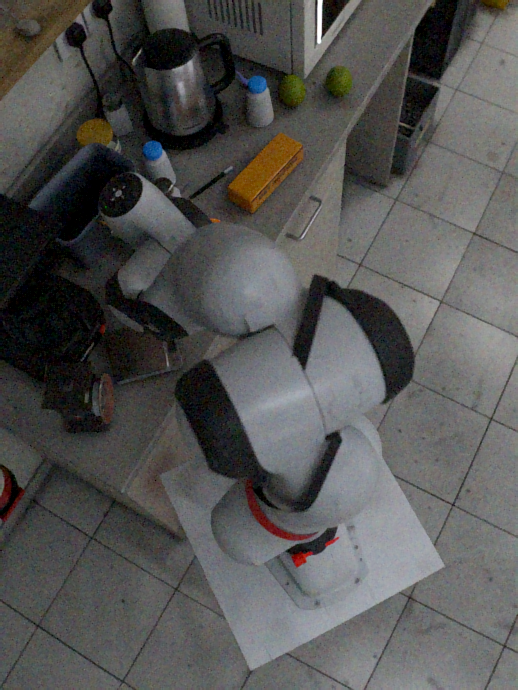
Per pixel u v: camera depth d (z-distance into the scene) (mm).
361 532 1192
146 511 1516
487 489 2011
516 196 2419
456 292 2277
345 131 1451
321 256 1900
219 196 1398
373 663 1834
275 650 1119
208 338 1272
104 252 1359
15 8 956
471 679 1799
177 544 1995
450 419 2104
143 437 1203
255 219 1371
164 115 1378
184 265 659
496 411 2106
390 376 583
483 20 2786
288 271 618
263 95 1395
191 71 1300
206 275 608
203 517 1217
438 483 2027
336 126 1457
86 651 1882
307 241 1683
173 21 1405
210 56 1560
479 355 2183
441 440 2079
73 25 1283
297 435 570
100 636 1898
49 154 1410
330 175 1603
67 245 1222
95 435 1208
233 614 1147
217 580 1171
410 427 2101
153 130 1453
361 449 622
